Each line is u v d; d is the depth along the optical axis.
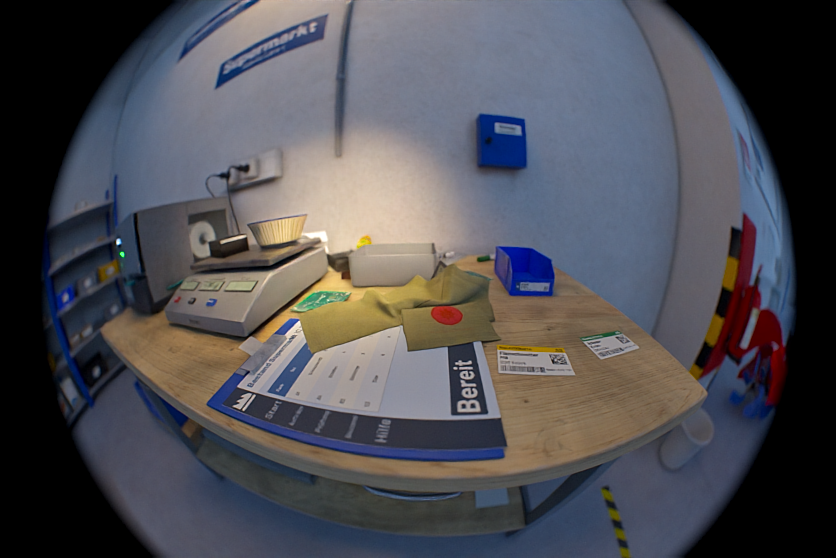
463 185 0.772
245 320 0.301
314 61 0.593
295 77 0.621
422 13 0.489
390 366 0.270
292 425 0.177
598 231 0.777
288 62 0.584
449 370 0.261
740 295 0.317
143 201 0.820
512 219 0.801
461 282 0.414
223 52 0.485
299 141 0.735
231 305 0.318
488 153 0.660
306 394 0.218
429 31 0.534
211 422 0.160
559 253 0.828
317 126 0.712
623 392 0.188
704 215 0.476
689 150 0.448
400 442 0.171
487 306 0.421
